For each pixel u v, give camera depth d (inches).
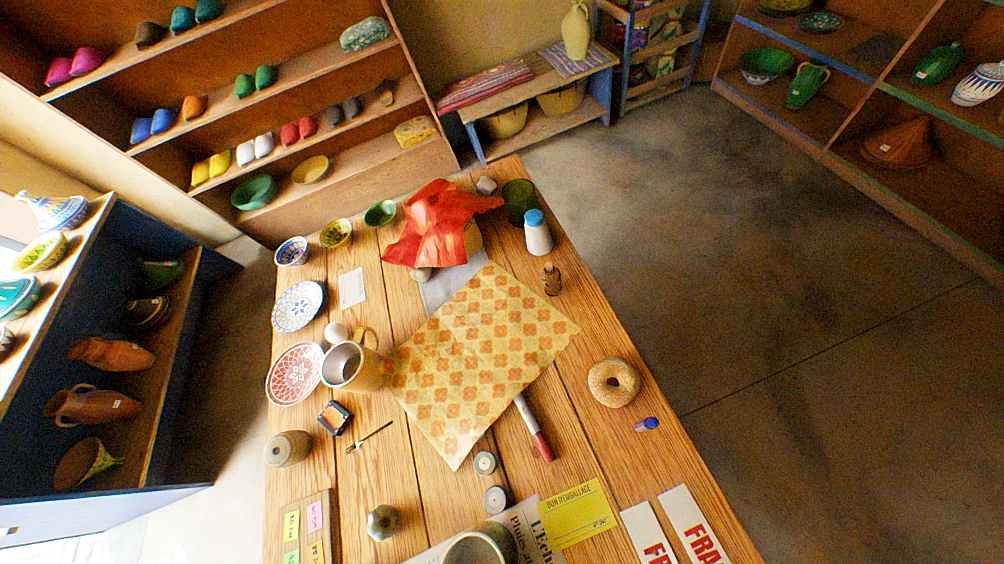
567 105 79.96
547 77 70.63
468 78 73.12
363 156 78.23
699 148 74.18
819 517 38.87
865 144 58.17
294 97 68.02
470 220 26.22
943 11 42.49
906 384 43.93
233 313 75.90
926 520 36.75
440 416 22.44
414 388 23.90
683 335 53.58
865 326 48.72
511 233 29.75
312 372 25.83
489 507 18.72
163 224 66.49
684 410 47.95
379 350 26.17
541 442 19.86
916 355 45.42
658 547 16.71
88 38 50.54
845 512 38.60
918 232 54.43
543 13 72.27
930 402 42.35
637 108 85.69
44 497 37.18
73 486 42.14
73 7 47.48
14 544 45.10
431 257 26.65
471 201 28.59
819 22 59.61
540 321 24.73
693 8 83.21
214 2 48.12
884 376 44.95
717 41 78.02
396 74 71.61
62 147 60.42
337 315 28.81
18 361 39.85
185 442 60.86
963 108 44.66
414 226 32.20
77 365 52.15
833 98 68.68
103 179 67.17
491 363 23.75
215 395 65.07
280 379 25.97
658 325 55.26
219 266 79.84
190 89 60.54
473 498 19.60
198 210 80.10
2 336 40.18
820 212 60.04
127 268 65.55
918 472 39.05
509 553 16.23
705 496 17.49
